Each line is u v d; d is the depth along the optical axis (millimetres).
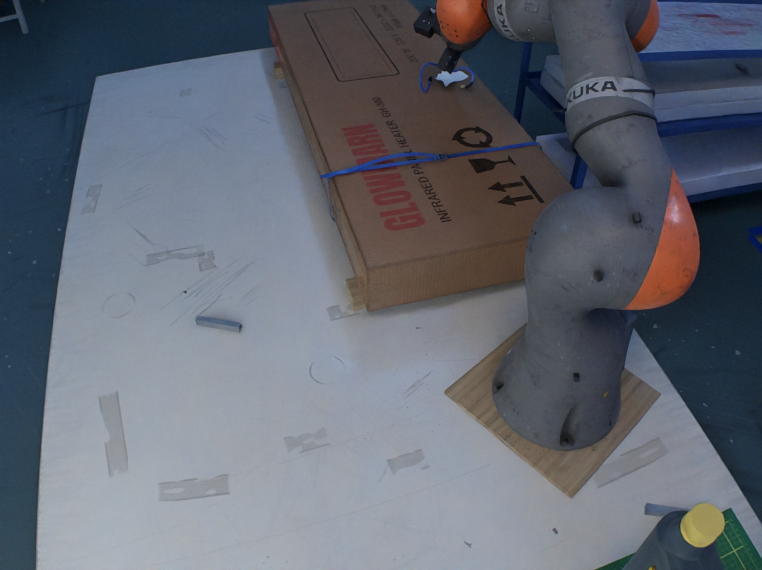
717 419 1869
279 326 1210
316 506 943
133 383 1104
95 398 1076
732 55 1894
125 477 966
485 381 1109
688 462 990
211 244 1382
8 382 1943
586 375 909
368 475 983
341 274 1316
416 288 1174
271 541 899
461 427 1050
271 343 1179
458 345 1180
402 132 1427
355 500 951
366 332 1201
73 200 1503
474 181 1292
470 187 1277
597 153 843
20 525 1580
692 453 1003
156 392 1091
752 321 2176
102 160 1633
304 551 889
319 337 1191
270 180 1558
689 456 999
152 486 957
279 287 1286
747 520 905
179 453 1003
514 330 1207
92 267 1325
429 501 951
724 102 2159
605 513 930
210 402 1079
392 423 1055
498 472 987
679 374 2004
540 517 929
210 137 1709
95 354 1150
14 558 1506
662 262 753
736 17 2177
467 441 1030
